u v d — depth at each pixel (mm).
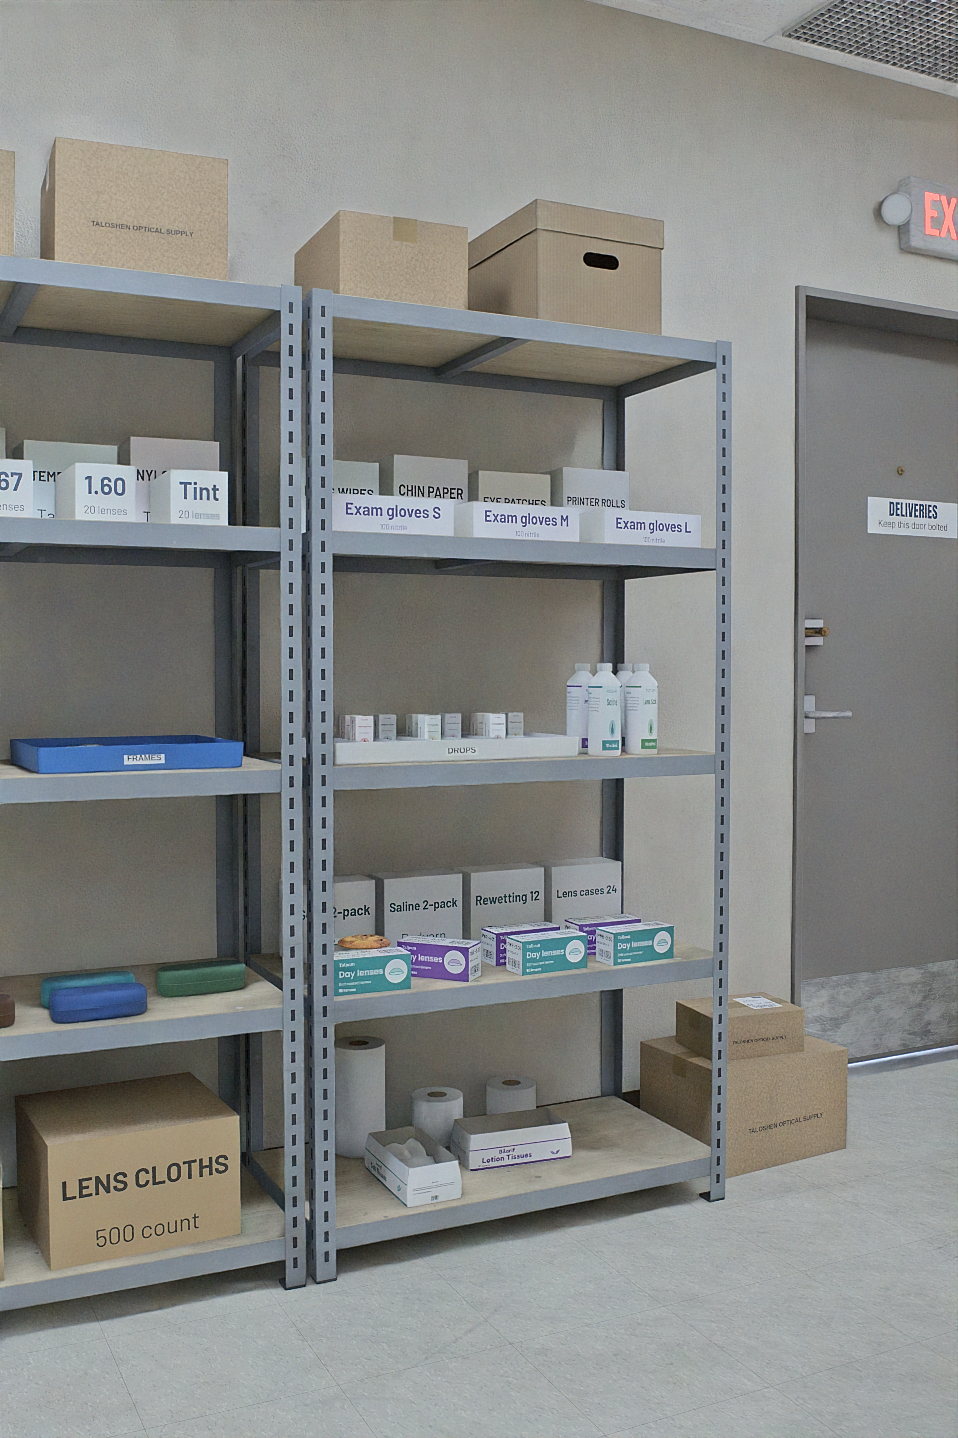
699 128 3277
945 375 3851
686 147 3262
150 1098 2511
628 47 3183
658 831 3279
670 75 3236
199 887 2789
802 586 3431
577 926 2817
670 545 2770
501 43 3036
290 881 2398
